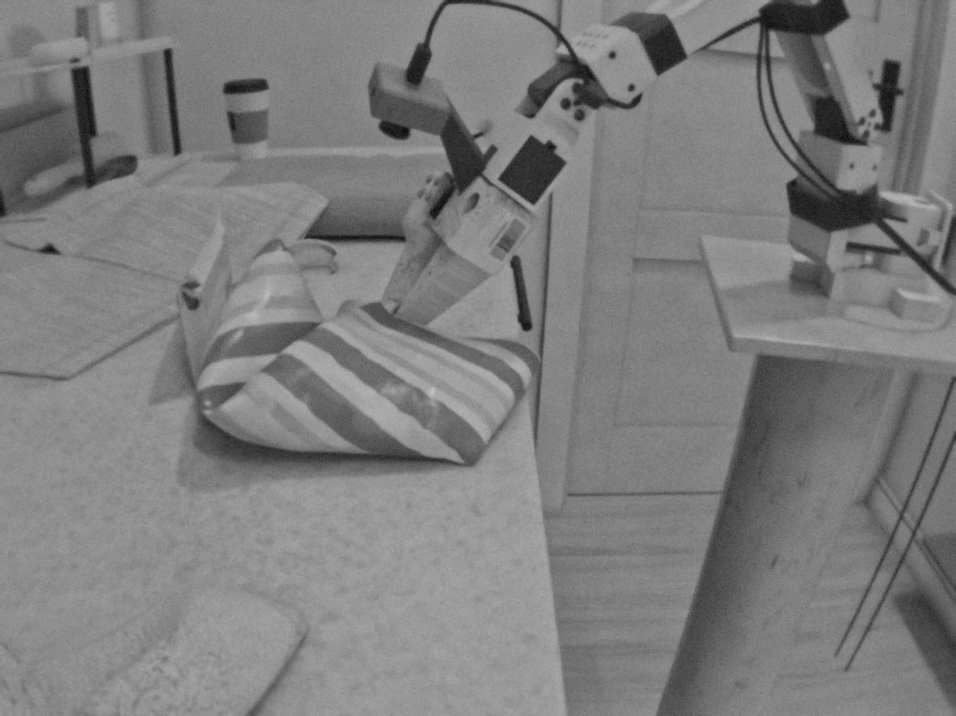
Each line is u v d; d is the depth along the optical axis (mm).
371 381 323
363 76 1184
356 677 222
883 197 432
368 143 1242
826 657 1242
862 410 458
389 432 316
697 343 1525
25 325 453
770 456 502
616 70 337
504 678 223
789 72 1240
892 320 428
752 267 506
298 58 1166
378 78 319
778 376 479
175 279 525
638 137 1298
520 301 756
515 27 1145
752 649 580
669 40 337
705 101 1274
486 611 250
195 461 326
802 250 455
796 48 392
